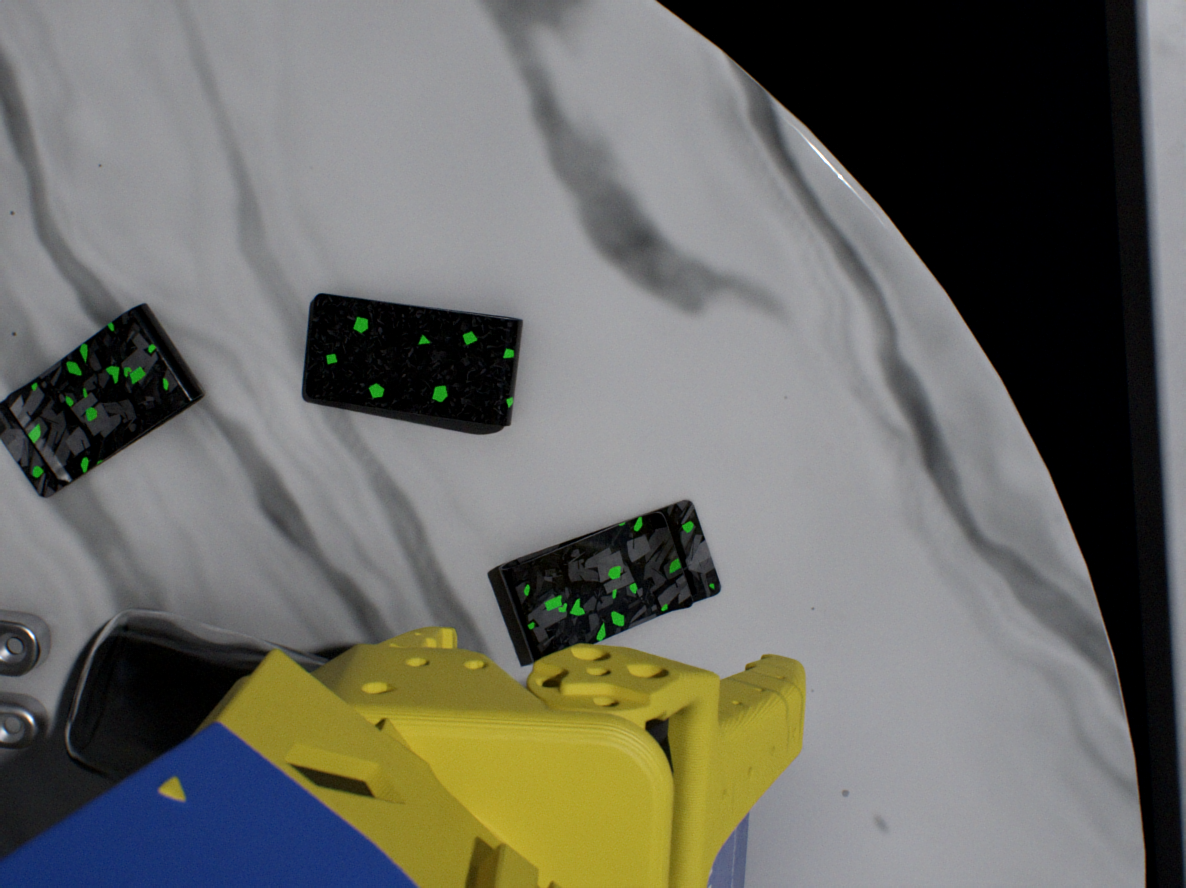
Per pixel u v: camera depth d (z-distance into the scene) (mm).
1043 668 296
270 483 290
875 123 957
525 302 283
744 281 282
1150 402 483
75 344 285
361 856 107
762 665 218
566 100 277
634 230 281
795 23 984
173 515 291
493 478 290
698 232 281
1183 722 496
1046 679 296
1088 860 303
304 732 126
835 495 290
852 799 301
